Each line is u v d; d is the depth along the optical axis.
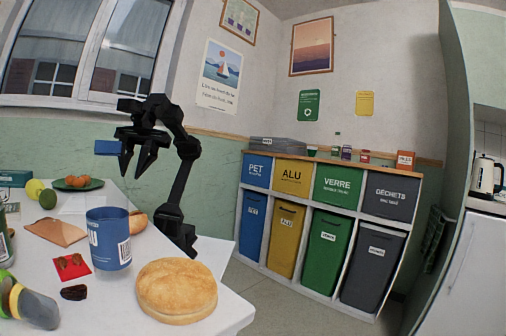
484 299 0.390
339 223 1.182
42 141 0.663
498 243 0.398
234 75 1.528
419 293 0.801
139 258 0.322
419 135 1.095
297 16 1.687
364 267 1.060
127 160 0.429
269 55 1.788
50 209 0.404
